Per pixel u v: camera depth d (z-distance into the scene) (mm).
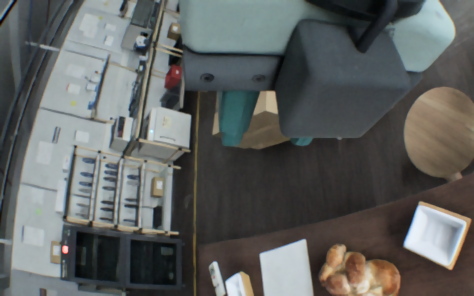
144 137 3497
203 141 3299
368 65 66
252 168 2359
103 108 3741
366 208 1380
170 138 3390
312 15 70
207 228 2802
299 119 82
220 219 2624
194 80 98
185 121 3644
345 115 80
